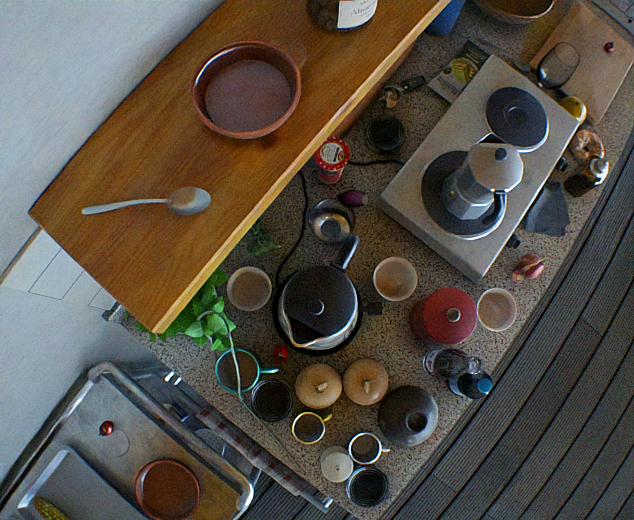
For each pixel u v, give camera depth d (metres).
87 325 0.884
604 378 1.810
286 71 0.533
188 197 0.518
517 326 0.967
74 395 1.059
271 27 0.560
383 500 0.908
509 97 0.969
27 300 0.642
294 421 0.885
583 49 1.066
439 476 1.756
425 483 1.754
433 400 0.923
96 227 0.517
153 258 0.510
